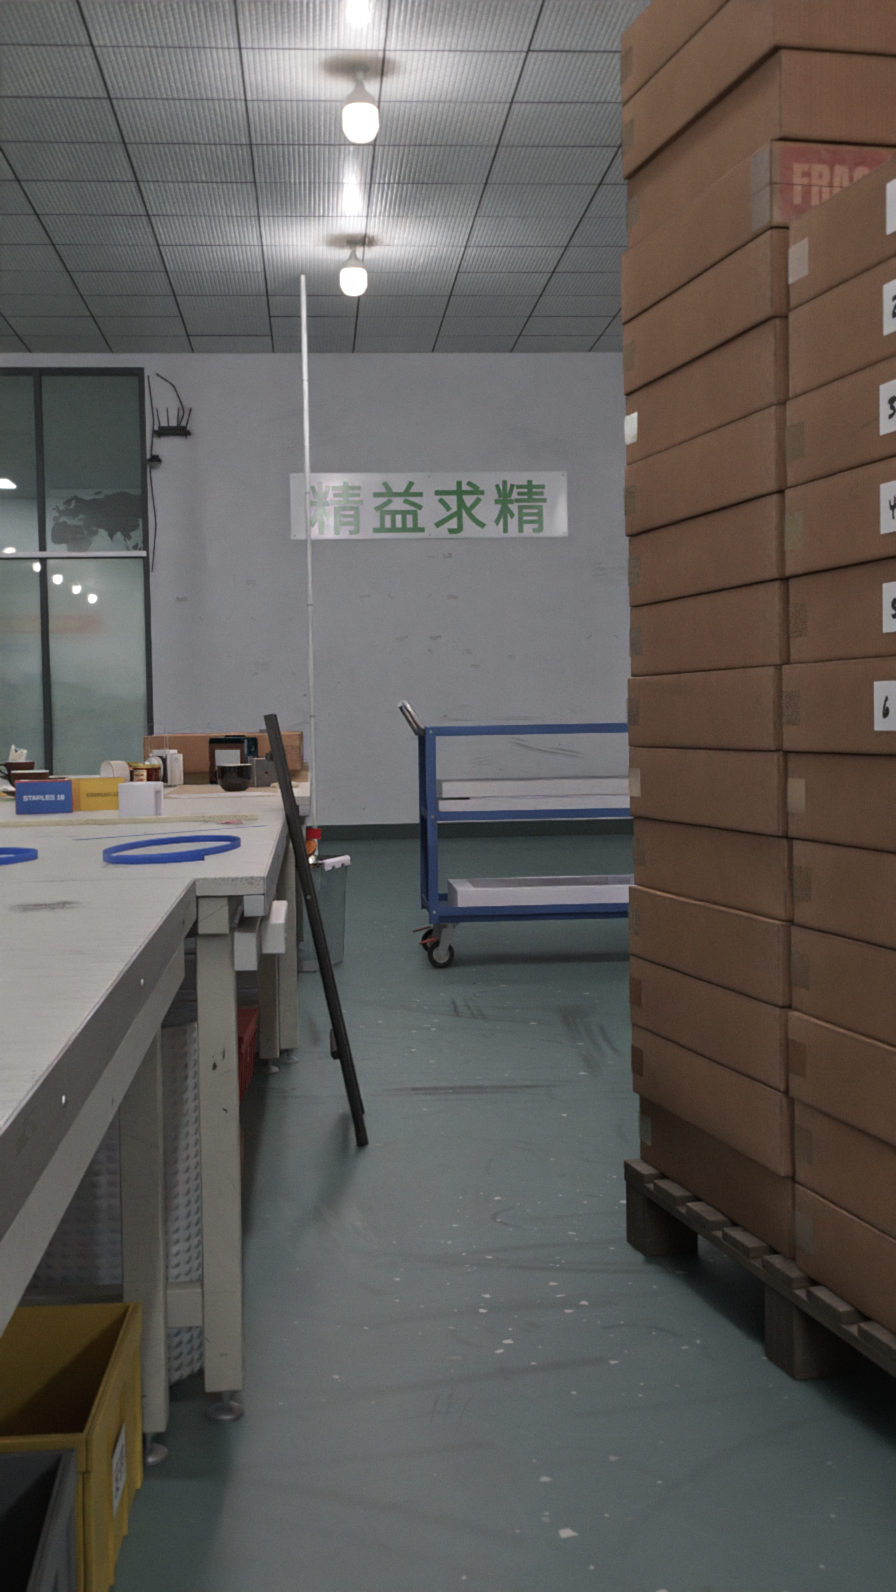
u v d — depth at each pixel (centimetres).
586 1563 191.4
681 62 272.1
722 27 256.9
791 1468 214.4
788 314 240.0
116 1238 239.5
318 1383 244.0
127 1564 193.2
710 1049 270.5
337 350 1320.8
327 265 1075.6
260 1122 402.7
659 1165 297.1
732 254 255.0
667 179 281.3
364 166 886.3
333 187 920.0
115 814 386.9
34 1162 95.2
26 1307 211.6
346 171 893.7
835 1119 232.2
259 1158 369.6
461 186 921.9
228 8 689.6
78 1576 173.7
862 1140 224.9
